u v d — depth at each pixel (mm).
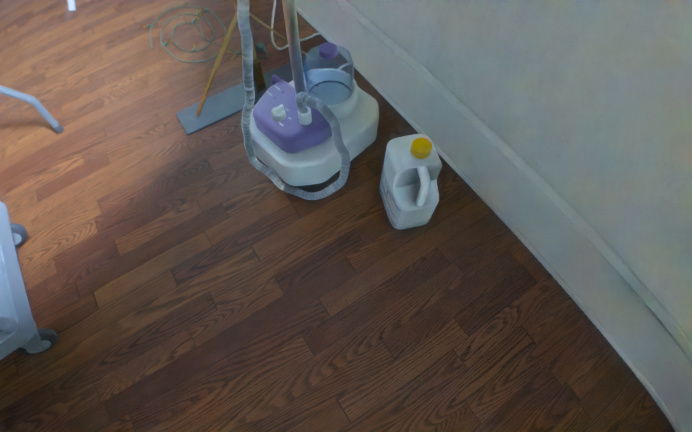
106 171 1084
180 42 1378
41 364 809
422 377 815
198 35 1396
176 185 1059
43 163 1102
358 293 908
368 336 859
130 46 1376
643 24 467
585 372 811
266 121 918
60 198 1038
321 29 1374
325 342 852
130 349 837
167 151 1119
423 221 967
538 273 932
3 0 1690
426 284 919
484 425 764
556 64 639
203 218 1007
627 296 732
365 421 771
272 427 764
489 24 724
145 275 927
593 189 705
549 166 781
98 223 998
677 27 421
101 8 1525
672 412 724
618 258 719
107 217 1007
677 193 547
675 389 696
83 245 965
